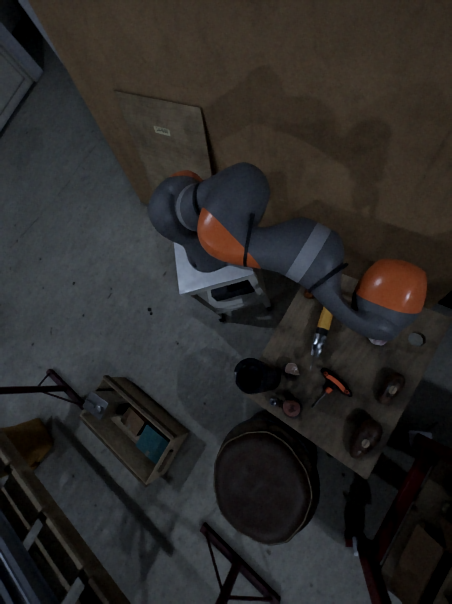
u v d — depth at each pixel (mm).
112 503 1819
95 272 2392
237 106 1101
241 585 1469
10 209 3057
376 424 778
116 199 2534
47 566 1175
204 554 1564
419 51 680
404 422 1413
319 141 1015
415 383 816
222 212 573
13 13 3910
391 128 846
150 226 2315
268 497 922
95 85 1518
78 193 2737
